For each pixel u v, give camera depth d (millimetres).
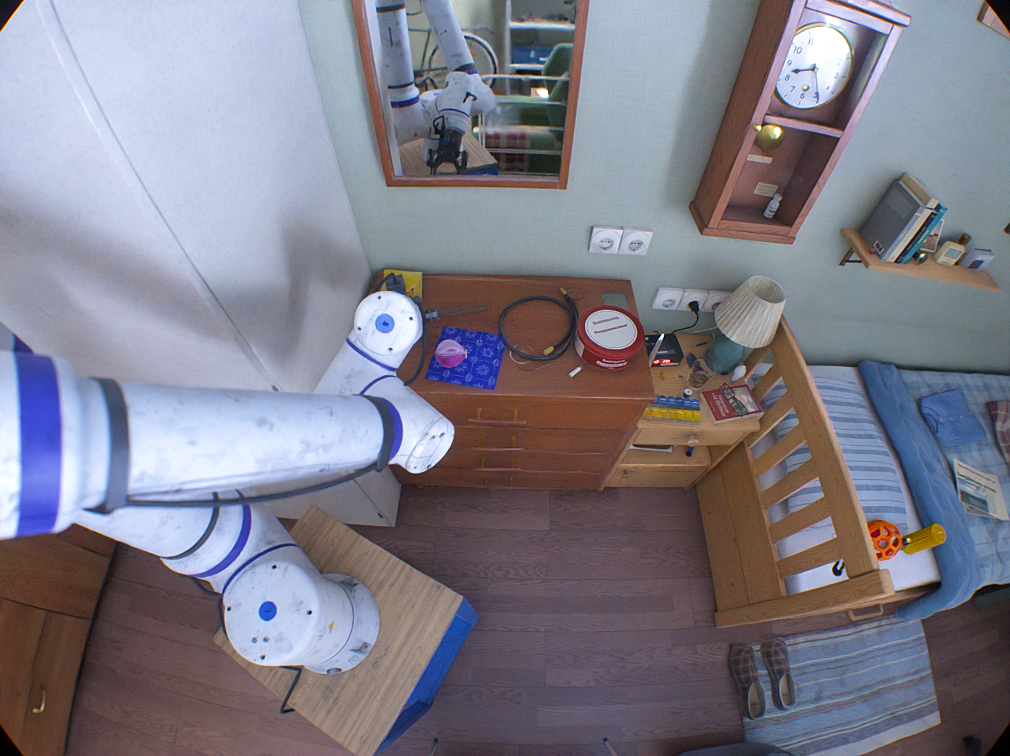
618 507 1707
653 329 1464
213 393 337
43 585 1077
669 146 916
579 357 1078
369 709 690
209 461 310
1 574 913
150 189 421
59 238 440
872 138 821
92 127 325
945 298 1221
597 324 1049
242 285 637
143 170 405
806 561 994
